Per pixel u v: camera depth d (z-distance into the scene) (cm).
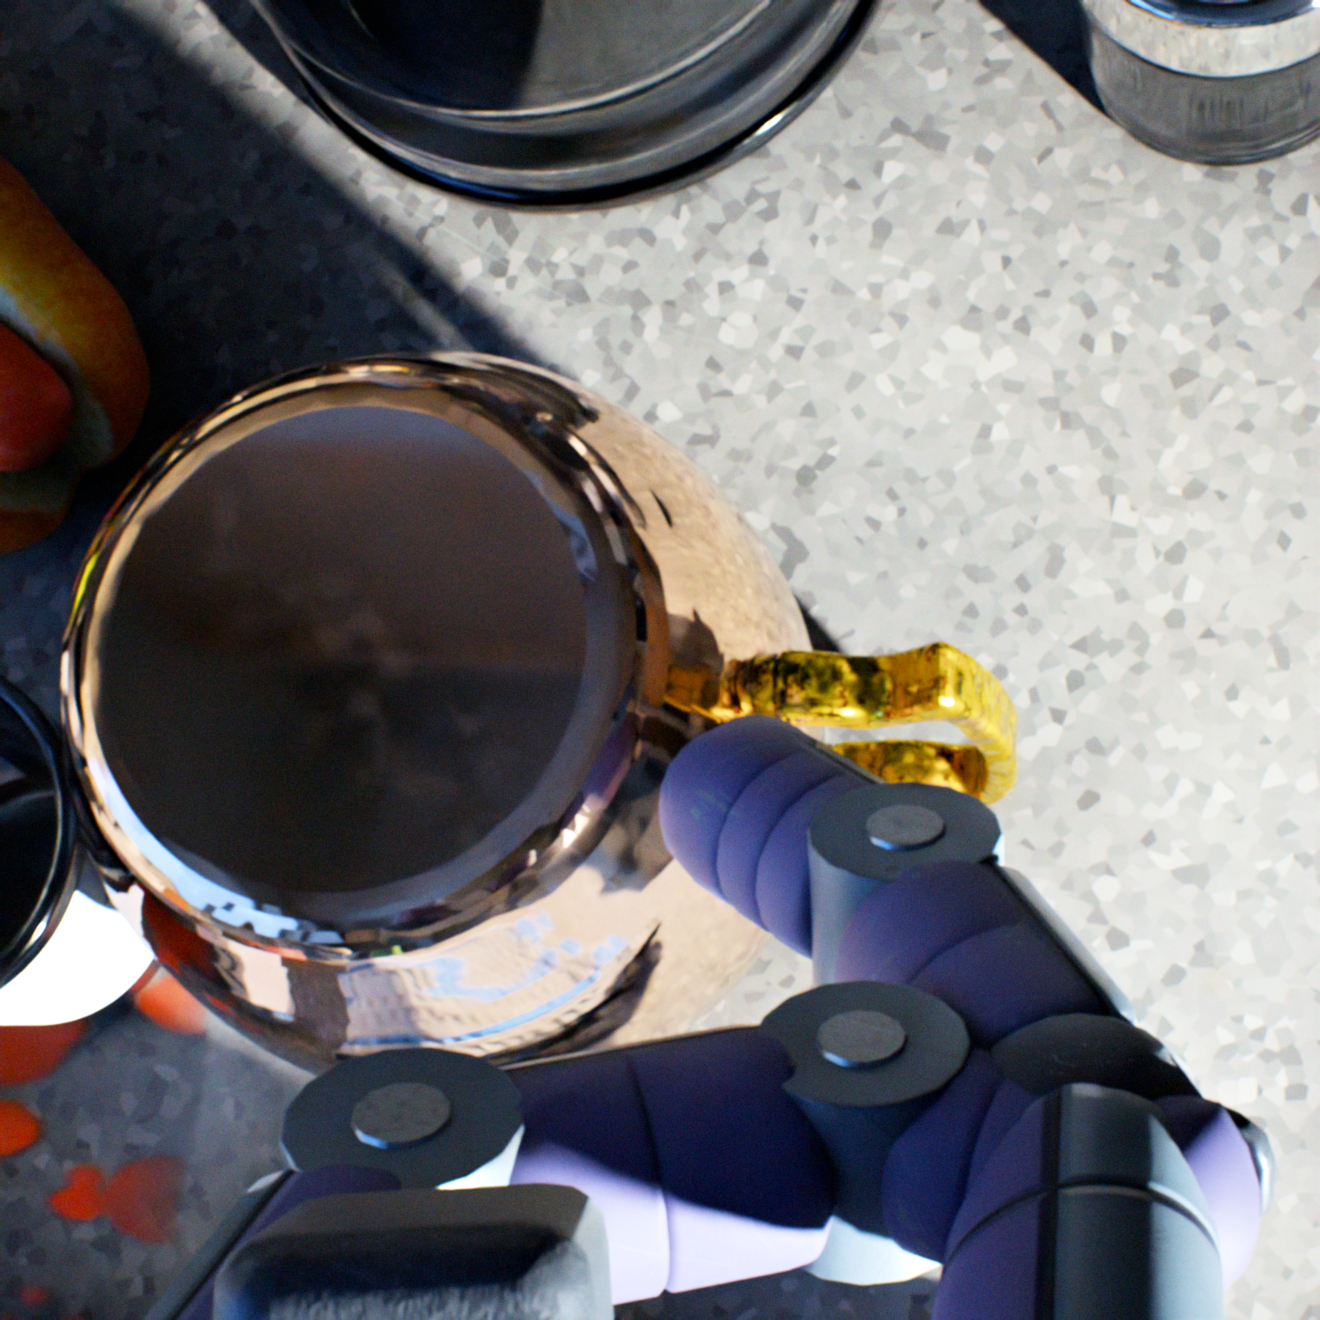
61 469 42.6
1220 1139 23.8
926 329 41.5
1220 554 39.9
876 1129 24.2
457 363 33.1
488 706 31.4
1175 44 37.4
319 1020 32.7
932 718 33.2
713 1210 24.1
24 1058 41.5
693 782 29.8
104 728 32.2
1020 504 40.6
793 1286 38.7
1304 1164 37.8
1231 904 38.7
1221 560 39.9
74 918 36.4
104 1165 41.0
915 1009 25.3
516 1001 32.5
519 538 31.8
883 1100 24.2
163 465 32.9
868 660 33.5
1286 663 39.4
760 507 41.3
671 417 41.9
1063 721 39.8
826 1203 24.5
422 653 31.7
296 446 32.6
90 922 37.1
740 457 41.6
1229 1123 24.2
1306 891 38.6
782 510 41.3
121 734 32.2
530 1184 15.2
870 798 28.6
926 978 26.1
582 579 31.5
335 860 31.3
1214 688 39.5
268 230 43.9
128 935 38.9
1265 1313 37.4
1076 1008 25.2
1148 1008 38.6
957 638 40.3
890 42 42.6
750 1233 24.3
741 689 33.1
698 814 29.6
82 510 43.4
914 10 42.7
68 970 37.5
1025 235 41.5
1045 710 39.9
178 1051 41.1
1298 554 39.7
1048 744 39.7
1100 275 41.2
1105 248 41.2
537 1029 33.2
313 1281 13.1
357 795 31.5
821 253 42.1
